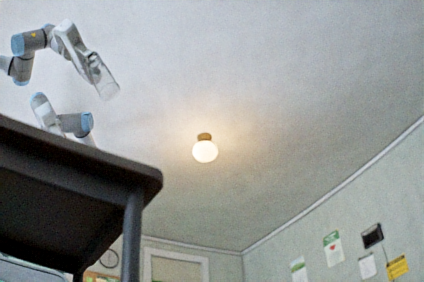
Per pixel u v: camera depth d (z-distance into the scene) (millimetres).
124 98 2935
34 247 879
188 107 3065
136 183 628
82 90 2828
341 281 3651
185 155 3573
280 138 3456
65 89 2802
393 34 2524
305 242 4465
